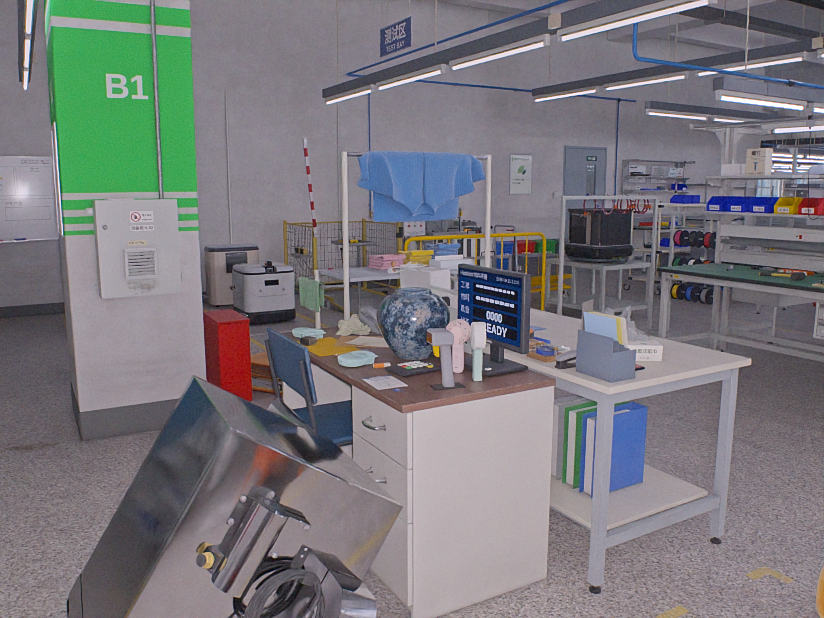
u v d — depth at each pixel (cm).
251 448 151.7
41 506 302.9
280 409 254.7
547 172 1110.9
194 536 148.8
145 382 397.5
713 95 1283.0
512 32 502.0
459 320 240.9
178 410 188.9
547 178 1112.6
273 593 154.0
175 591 148.6
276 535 148.7
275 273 718.4
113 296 367.1
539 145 1095.2
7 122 733.5
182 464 164.2
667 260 949.6
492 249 752.0
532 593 238.6
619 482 269.2
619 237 747.3
